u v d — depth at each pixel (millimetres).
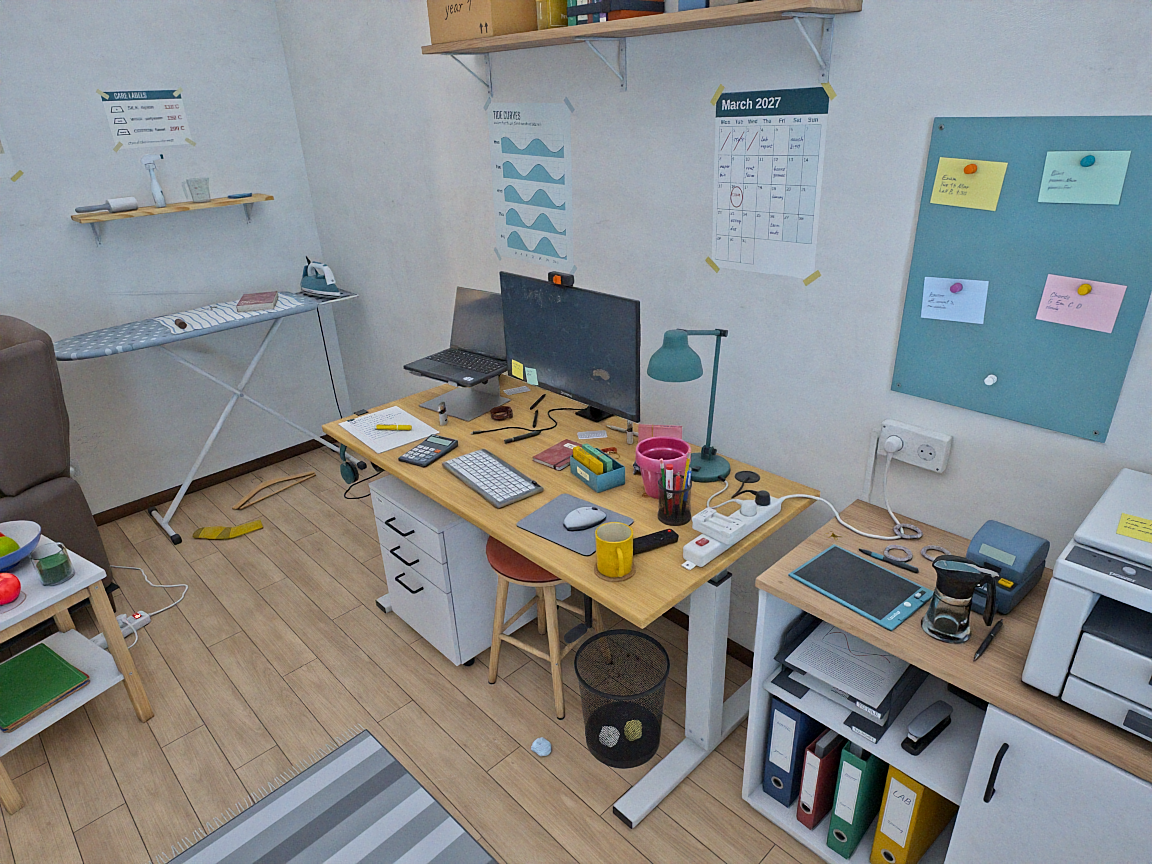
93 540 2544
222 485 3573
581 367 1965
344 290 3492
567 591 2572
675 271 2025
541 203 2332
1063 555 1124
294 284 3578
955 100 1392
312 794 1945
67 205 2861
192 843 1835
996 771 1216
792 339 1823
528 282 2012
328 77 3039
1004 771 1247
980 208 1409
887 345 1648
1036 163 1320
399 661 2401
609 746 2037
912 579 1511
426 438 2193
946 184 1439
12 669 2120
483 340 2475
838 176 1604
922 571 1534
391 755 2051
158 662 2443
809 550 1619
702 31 1730
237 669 2398
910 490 1722
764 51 1635
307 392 3789
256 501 3395
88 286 2986
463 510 1836
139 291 3120
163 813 1917
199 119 3091
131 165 2970
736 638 2330
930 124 1437
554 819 1856
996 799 1277
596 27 1707
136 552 3060
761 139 1707
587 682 2075
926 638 1350
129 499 3333
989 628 1368
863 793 1577
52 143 2774
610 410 1936
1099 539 1123
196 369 3090
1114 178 1244
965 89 1374
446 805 1905
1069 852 1208
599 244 2206
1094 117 1238
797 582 1517
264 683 2335
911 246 1539
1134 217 1243
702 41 1738
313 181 3443
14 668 2124
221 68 3094
